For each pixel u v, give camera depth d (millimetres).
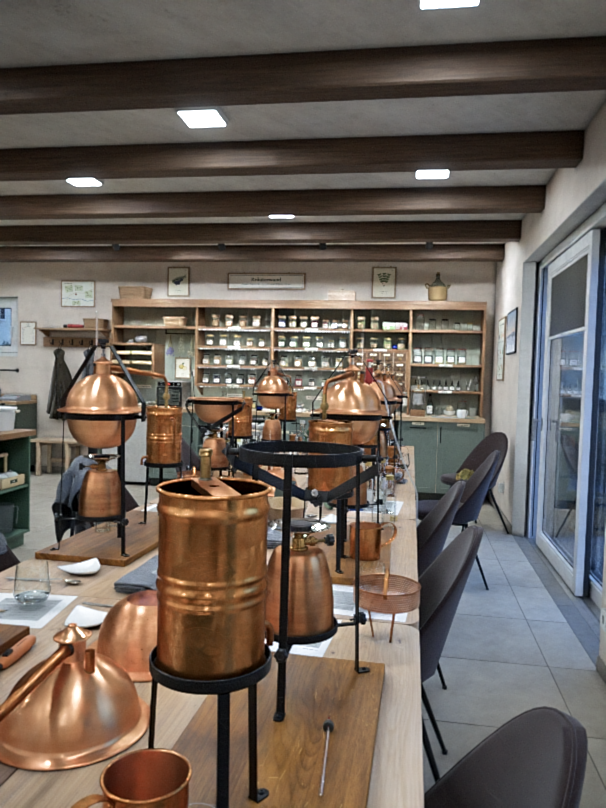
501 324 6637
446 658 3102
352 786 882
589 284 3933
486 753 1071
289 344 7733
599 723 2548
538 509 5226
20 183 4965
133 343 7663
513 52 2682
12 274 8288
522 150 3667
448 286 7419
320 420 1931
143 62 2939
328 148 3843
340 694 1135
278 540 2126
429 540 2776
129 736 1008
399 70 2759
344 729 1023
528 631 3462
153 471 7467
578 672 2989
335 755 952
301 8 2487
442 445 6919
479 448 5918
